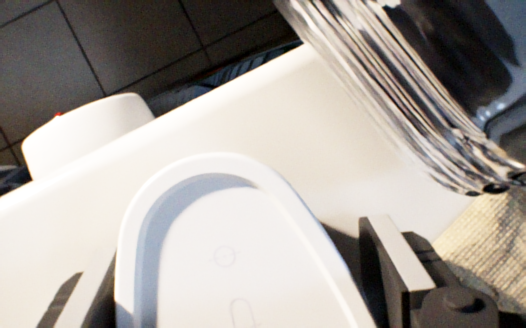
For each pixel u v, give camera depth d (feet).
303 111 0.455
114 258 0.398
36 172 0.638
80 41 3.215
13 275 0.460
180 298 0.360
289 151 0.456
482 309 0.288
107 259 0.398
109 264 0.390
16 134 3.235
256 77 0.457
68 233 0.458
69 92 3.227
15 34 3.212
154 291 0.360
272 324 0.361
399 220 0.459
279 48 1.151
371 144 0.456
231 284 0.360
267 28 3.216
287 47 1.157
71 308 0.339
